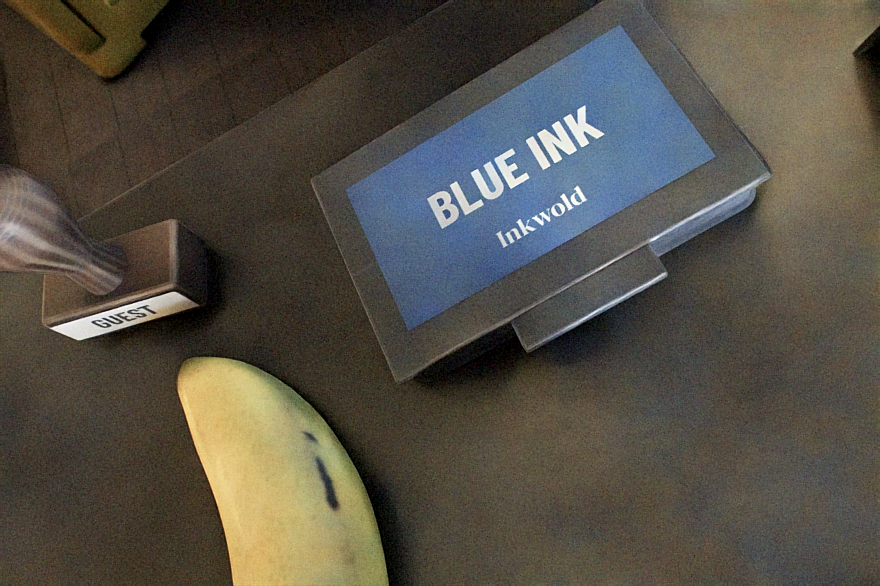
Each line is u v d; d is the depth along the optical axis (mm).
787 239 217
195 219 287
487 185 232
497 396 230
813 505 195
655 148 219
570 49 238
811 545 192
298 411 220
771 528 196
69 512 264
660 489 207
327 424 230
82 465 268
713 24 245
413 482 229
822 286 210
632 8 235
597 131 226
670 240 219
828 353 205
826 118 224
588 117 228
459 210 232
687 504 204
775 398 205
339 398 246
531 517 216
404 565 223
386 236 237
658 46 229
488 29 272
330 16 1559
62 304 264
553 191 224
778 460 201
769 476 200
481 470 224
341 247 242
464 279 225
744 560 196
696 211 210
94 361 281
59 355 287
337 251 263
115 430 269
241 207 282
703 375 213
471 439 228
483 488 222
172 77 1646
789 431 202
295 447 211
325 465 211
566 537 211
